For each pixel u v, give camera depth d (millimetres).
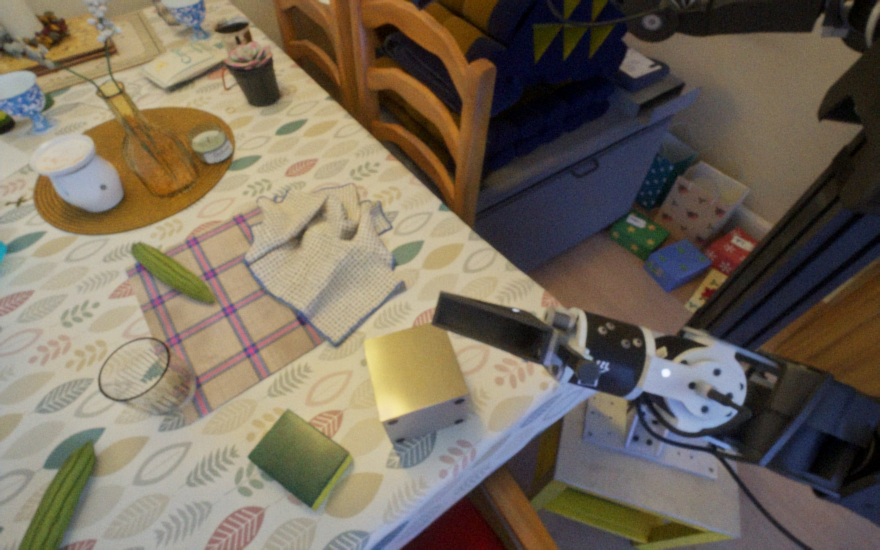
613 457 815
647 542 1023
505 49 883
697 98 1595
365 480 521
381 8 777
